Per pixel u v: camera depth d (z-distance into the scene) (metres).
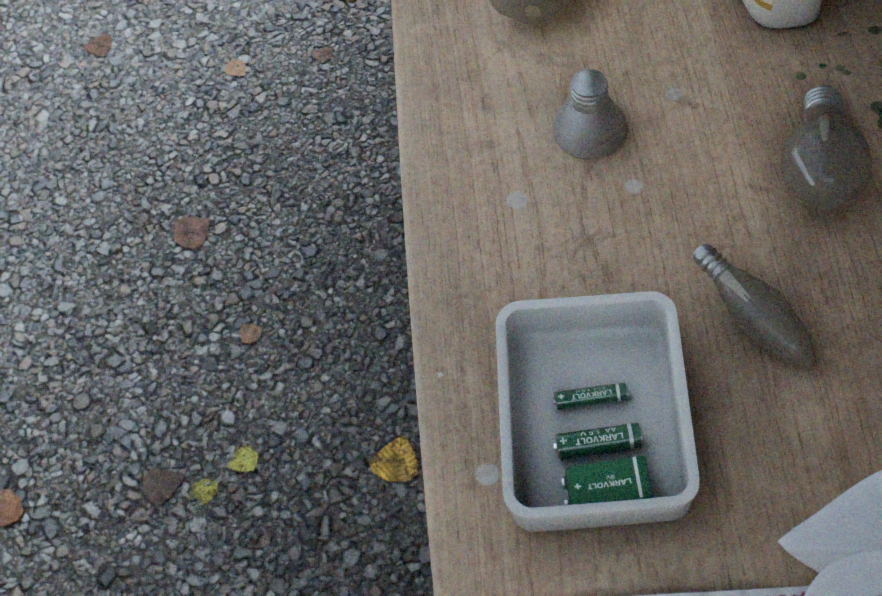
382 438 1.541
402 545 1.442
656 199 0.833
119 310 1.658
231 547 1.430
